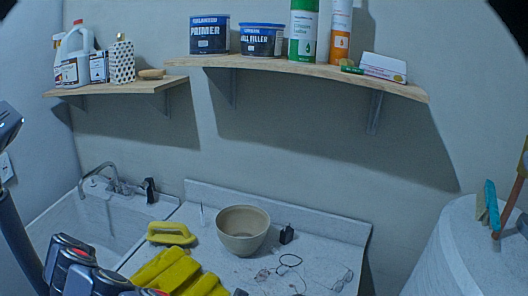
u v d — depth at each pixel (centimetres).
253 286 78.4
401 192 78.8
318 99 74.4
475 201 55.7
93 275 25.0
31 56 79.2
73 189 123.0
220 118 88.9
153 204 113.3
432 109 62.2
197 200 108.8
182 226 85.9
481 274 36.1
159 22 76.1
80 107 105.9
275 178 93.4
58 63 85.9
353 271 83.3
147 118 99.3
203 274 80.5
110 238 129.8
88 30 79.7
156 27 77.5
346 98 71.1
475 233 45.4
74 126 118.0
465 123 59.3
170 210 112.3
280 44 60.8
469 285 35.5
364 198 85.0
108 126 109.0
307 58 56.2
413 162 72.5
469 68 50.6
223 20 59.5
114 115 104.5
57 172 117.5
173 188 113.1
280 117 81.6
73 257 25.9
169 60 62.2
